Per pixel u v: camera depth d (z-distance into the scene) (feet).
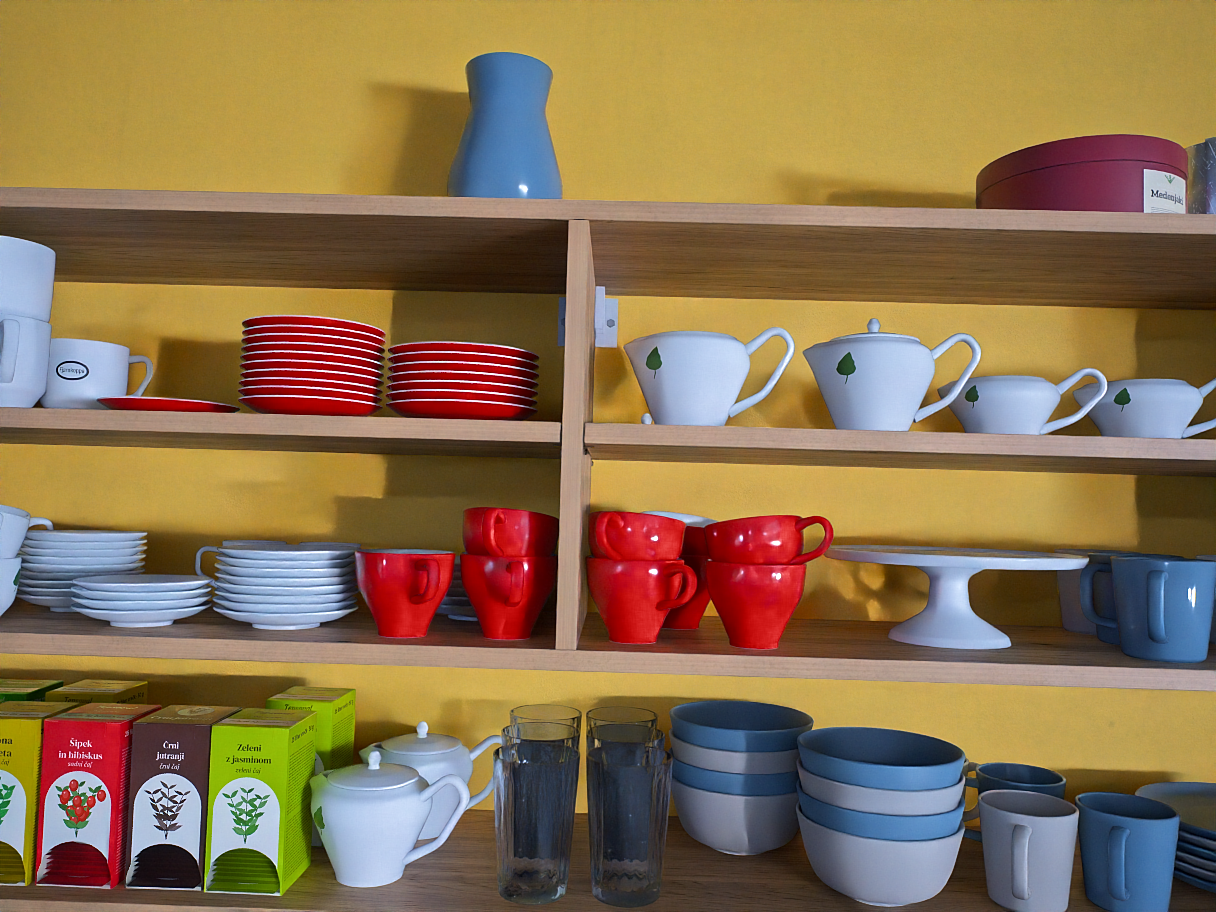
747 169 3.750
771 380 2.927
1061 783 3.143
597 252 3.100
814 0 3.782
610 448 2.937
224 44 3.812
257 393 2.865
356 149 3.780
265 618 2.831
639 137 3.764
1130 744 3.608
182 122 3.797
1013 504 3.663
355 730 3.658
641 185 3.753
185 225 2.924
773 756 3.116
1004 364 3.693
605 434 2.726
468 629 3.061
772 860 3.184
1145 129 3.733
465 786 2.902
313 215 2.783
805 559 2.766
